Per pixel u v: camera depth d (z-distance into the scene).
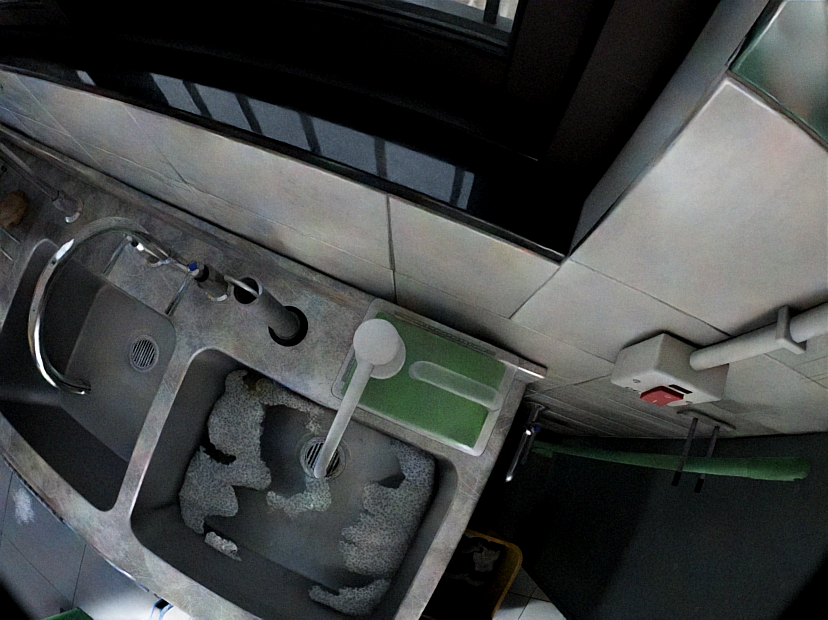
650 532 0.676
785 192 0.150
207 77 0.368
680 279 0.264
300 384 0.726
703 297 0.268
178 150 0.446
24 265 0.787
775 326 0.228
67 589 1.240
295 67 0.335
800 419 0.375
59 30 0.377
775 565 0.332
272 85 0.355
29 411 0.805
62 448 0.771
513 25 0.253
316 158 0.342
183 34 0.354
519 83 0.295
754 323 0.260
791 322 0.210
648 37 0.174
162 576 0.610
